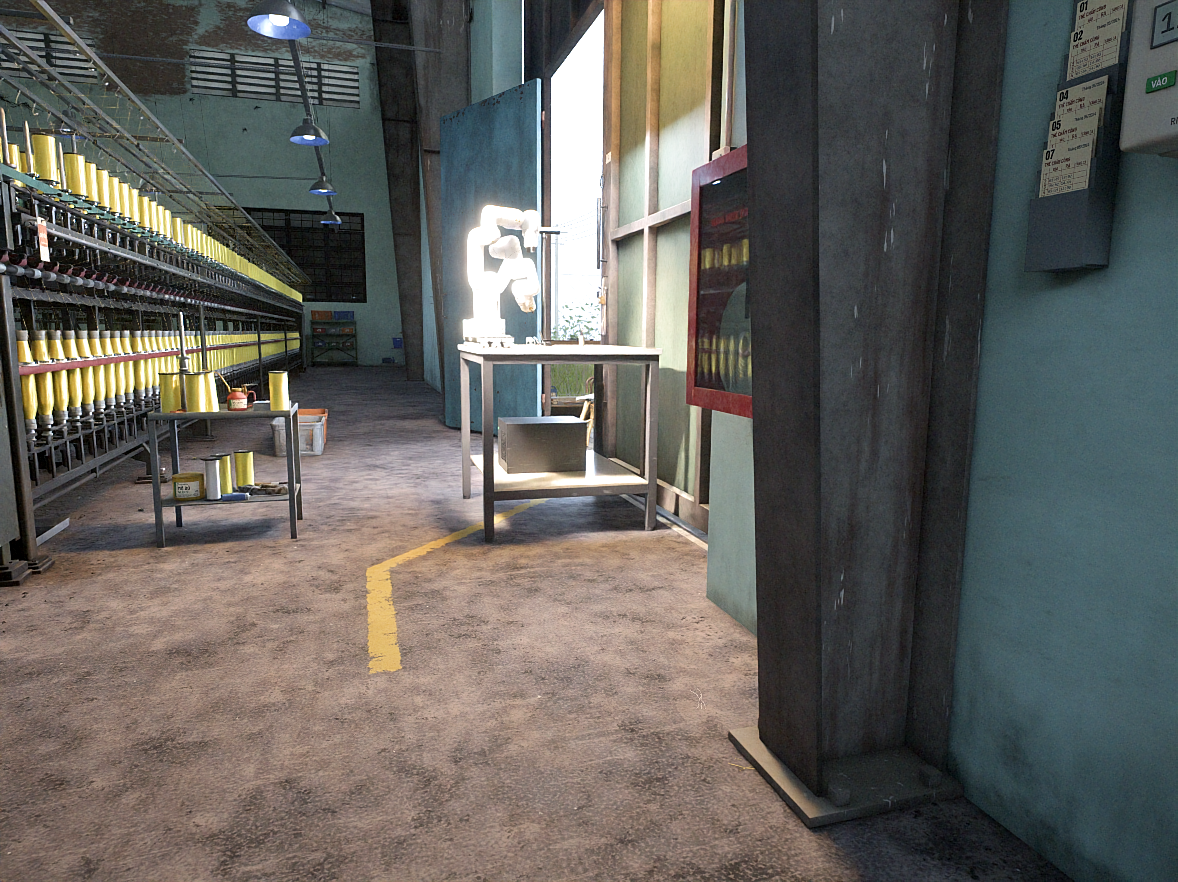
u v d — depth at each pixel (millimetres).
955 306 1434
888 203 1414
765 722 1601
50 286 4792
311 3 18133
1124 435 1139
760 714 1619
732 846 1323
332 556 3004
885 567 1531
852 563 1506
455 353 6802
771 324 1414
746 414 1857
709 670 2015
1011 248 1323
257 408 3344
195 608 2431
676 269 3528
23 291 3173
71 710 1774
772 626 1529
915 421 1502
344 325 19380
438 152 7294
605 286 4391
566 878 1242
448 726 1717
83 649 2112
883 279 1434
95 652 2094
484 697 1855
